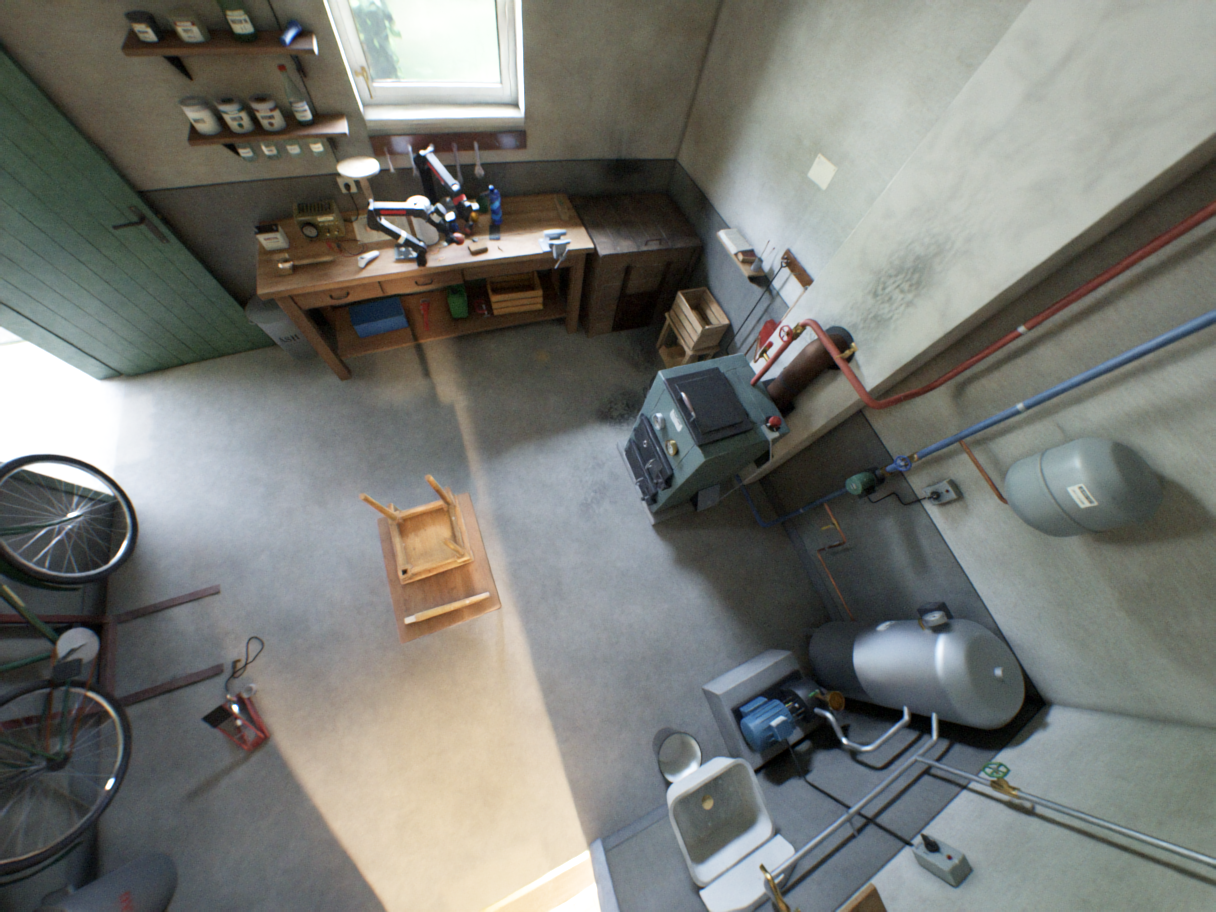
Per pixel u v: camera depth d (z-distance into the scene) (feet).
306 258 6.414
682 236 8.747
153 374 7.785
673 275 9.497
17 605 4.099
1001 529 4.780
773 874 3.824
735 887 4.036
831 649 6.738
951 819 3.798
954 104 3.418
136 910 4.195
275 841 5.210
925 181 3.868
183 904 4.706
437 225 6.233
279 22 4.593
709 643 7.743
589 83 6.705
